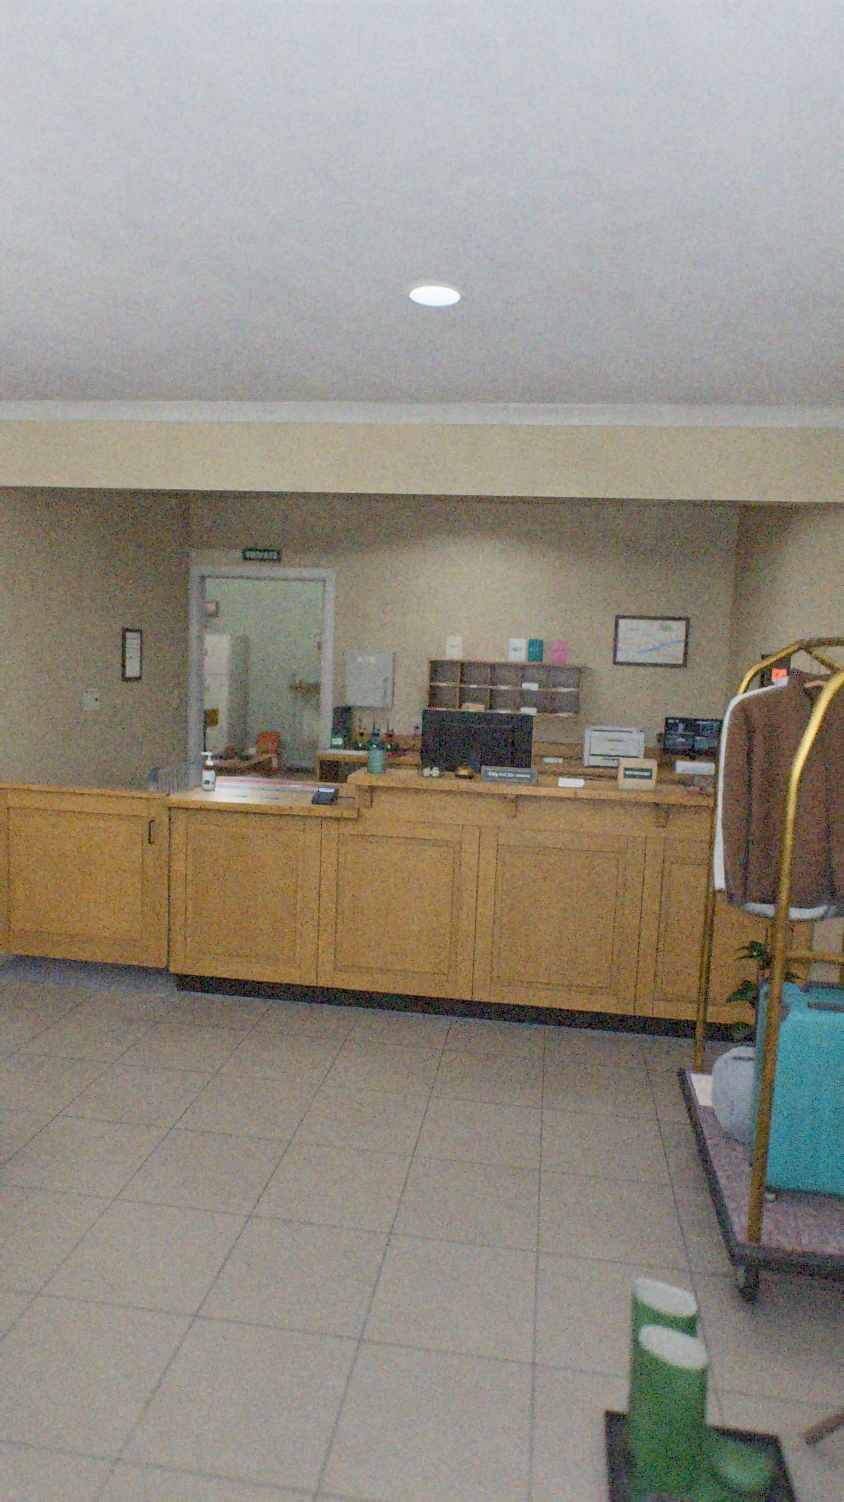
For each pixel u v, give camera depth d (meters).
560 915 3.978
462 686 6.097
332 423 3.873
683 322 2.735
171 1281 2.365
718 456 3.680
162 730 6.258
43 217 2.216
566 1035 3.984
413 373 3.360
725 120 1.700
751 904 2.932
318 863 4.099
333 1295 2.339
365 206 2.092
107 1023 3.912
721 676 6.130
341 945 4.133
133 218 2.201
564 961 3.997
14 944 4.347
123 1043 3.727
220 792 4.316
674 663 6.149
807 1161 2.340
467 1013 4.125
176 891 4.205
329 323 2.870
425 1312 2.292
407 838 4.041
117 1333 2.182
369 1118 3.218
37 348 3.248
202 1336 2.183
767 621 5.006
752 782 2.785
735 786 2.787
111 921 4.270
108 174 1.995
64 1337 2.163
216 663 11.105
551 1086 3.511
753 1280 2.310
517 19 1.451
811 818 2.771
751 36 1.468
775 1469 1.884
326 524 6.381
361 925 4.105
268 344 3.099
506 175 1.930
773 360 3.047
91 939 4.300
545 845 3.953
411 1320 2.263
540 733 6.332
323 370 3.369
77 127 1.814
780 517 4.841
